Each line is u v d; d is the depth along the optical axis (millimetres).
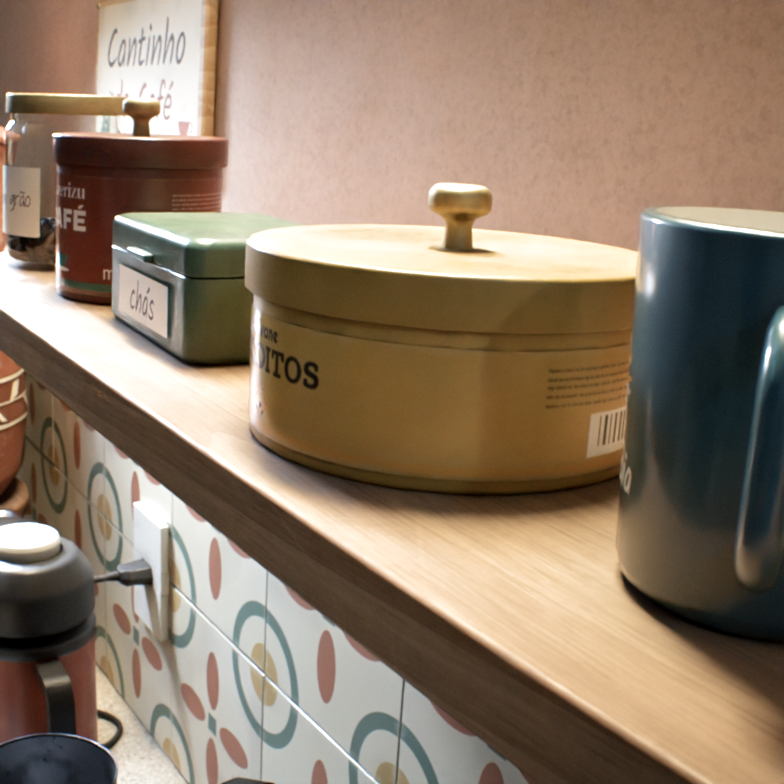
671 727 209
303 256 344
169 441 396
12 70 1506
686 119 502
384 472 340
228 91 914
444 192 379
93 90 1209
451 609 259
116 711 1213
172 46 976
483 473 336
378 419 338
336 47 762
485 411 332
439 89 664
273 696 896
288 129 829
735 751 200
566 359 334
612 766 210
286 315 354
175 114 979
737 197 480
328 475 351
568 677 228
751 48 466
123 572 1084
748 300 230
